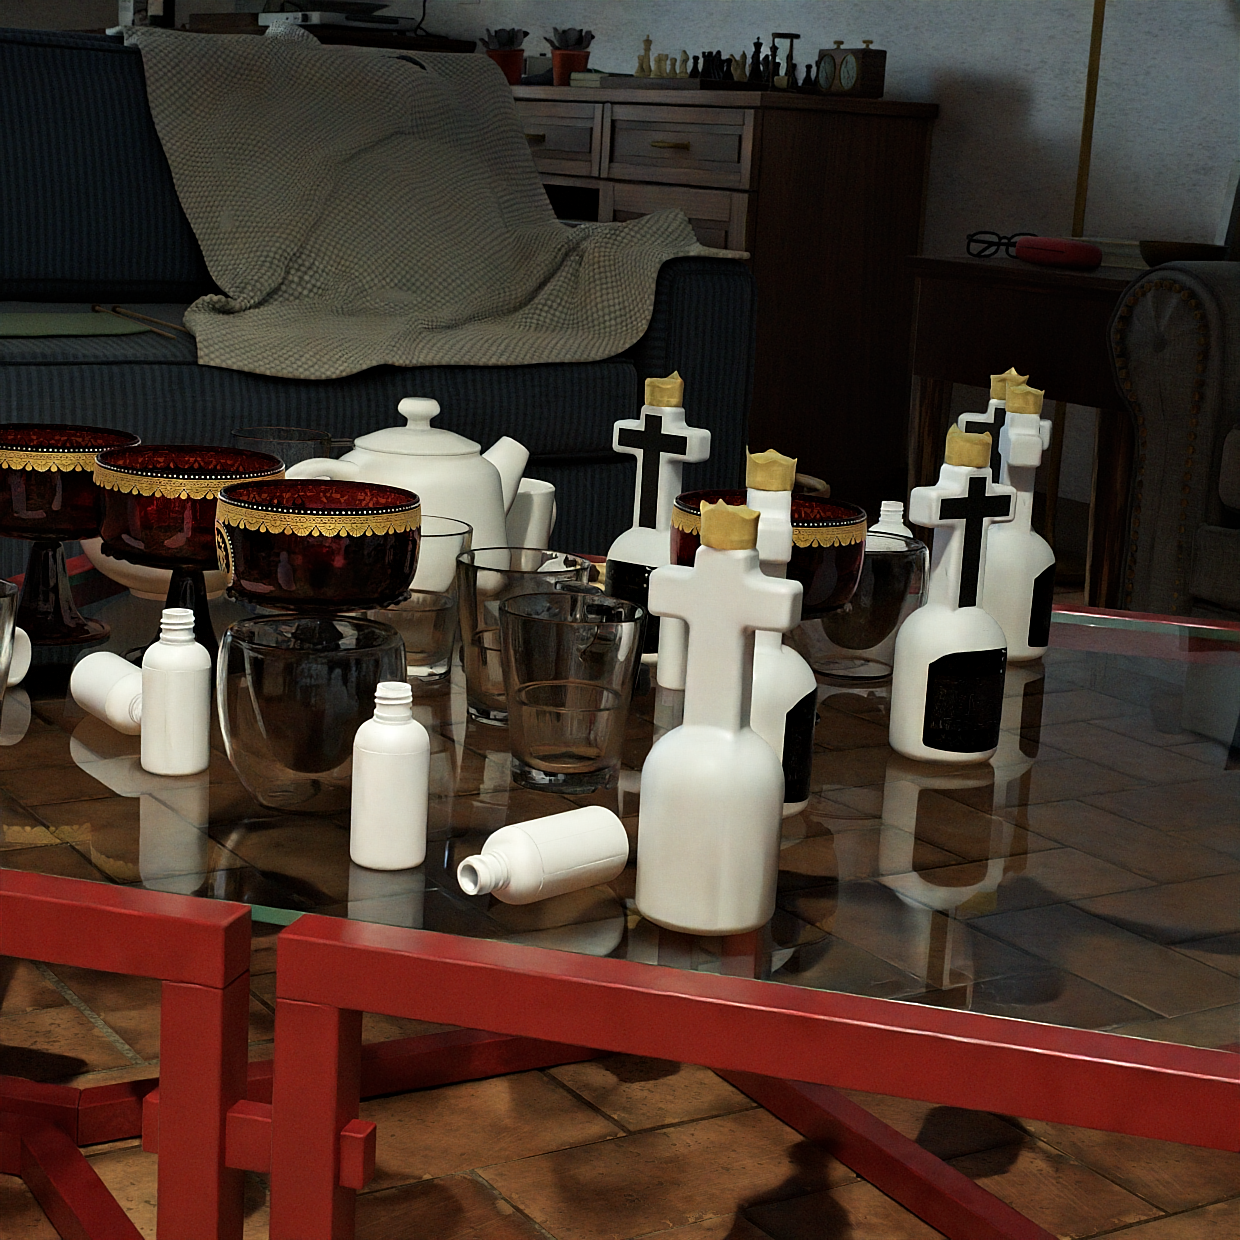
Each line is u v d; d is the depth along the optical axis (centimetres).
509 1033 97.6
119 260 326.2
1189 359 285.7
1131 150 403.2
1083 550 419.2
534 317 314.4
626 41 533.6
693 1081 179.9
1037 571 159.6
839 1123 166.4
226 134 324.2
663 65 472.6
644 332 312.6
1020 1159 169.4
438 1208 156.5
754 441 438.4
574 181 481.2
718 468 318.4
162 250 328.4
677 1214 157.6
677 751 101.3
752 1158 166.9
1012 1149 171.0
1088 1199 163.5
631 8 531.0
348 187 321.7
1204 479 285.3
